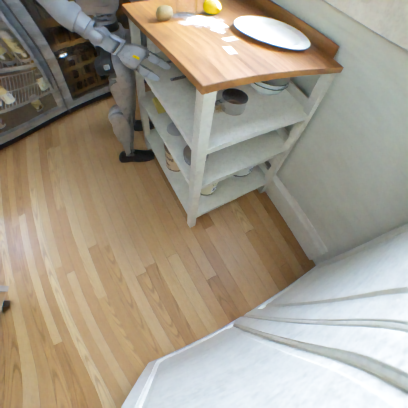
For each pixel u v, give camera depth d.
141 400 0.396
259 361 0.353
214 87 0.413
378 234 0.701
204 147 0.610
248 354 0.421
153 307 1.019
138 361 0.904
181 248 1.144
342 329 0.277
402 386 0.153
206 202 1.109
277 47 0.505
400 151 0.506
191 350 0.725
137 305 1.014
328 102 0.676
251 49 0.479
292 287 0.894
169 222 1.190
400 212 0.579
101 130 1.386
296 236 1.206
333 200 0.874
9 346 0.843
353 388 0.163
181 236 1.167
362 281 0.408
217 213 1.233
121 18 1.182
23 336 0.864
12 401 0.777
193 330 0.994
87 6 0.544
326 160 0.821
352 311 0.311
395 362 0.162
